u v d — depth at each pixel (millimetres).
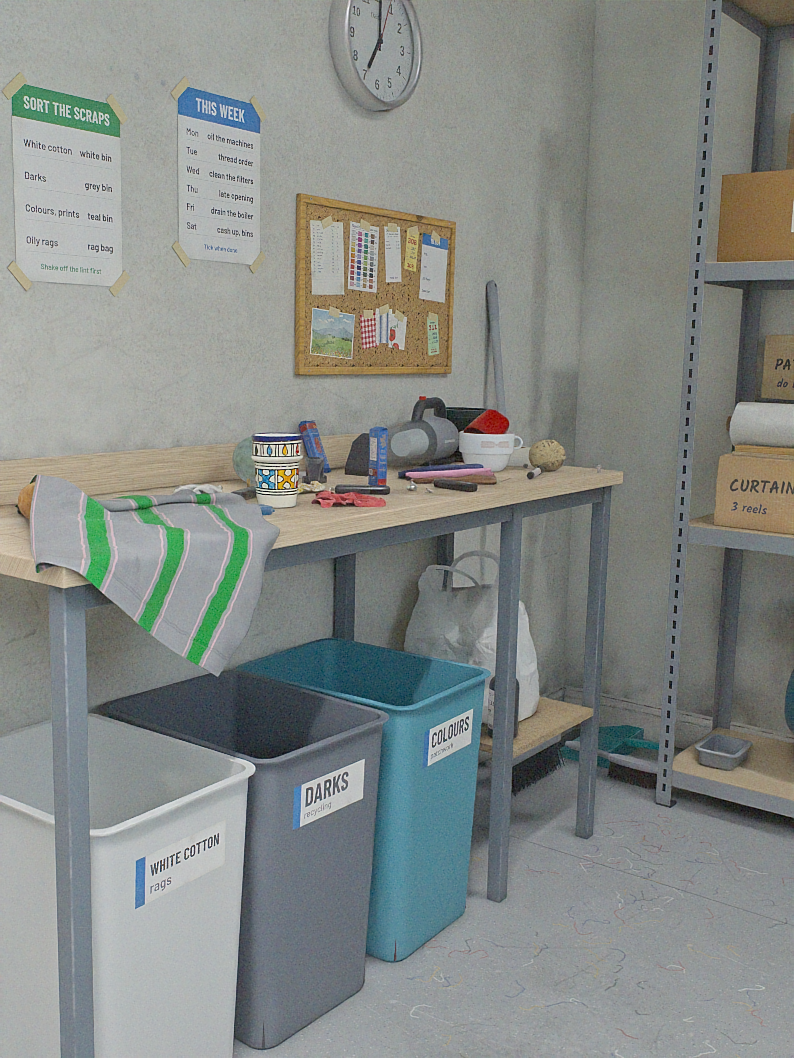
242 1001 1808
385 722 1988
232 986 1703
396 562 2677
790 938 2196
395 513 1832
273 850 1739
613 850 2566
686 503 2695
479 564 2981
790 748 2970
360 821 1902
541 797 2860
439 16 2572
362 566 2572
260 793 1714
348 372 2430
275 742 2097
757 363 2991
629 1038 1864
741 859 2535
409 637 2527
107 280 1907
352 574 2467
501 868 2298
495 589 2414
